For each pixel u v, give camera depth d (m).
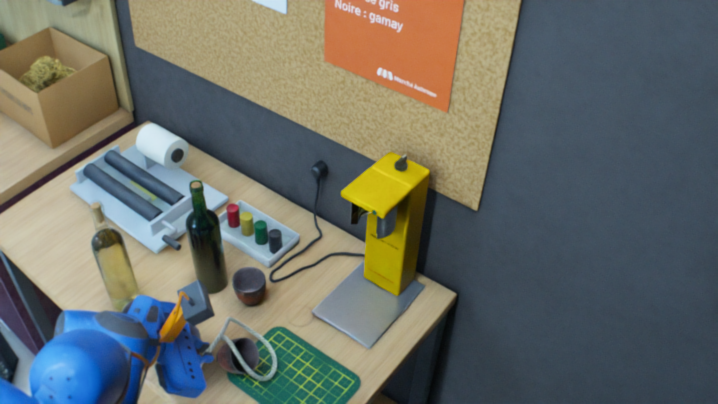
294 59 1.395
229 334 1.373
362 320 1.413
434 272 1.519
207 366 1.310
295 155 1.595
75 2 1.814
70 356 0.662
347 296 1.460
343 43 1.280
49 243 1.533
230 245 1.567
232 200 1.685
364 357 1.351
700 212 1.009
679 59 0.895
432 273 1.525
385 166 1.280
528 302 1.381
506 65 1.085
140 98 1.913
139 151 1.786
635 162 1.040
